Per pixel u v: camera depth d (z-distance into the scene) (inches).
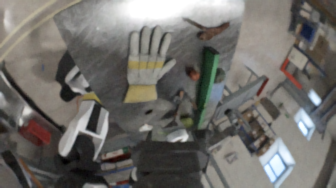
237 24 13.96
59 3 21.63
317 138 100.34
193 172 4.76
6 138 37.10
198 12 11.32
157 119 23.40
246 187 106.52
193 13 11.27
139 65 12.84
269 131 141.50
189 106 24.37
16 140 44.11
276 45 80.23
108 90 14.46
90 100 18.98
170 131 29.89
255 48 70.72
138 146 6.85
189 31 12.76
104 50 10.89
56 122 52.27
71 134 14.54
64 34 8.00
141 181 3.99
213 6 11.17
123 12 9.07
